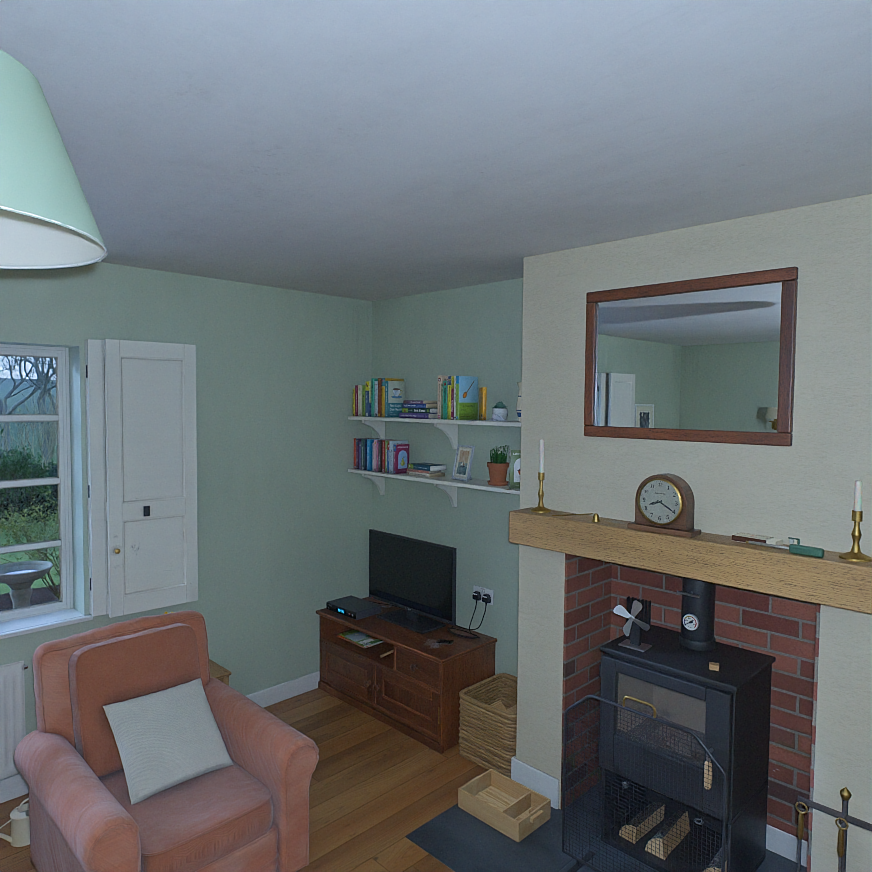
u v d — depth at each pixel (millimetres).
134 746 2346
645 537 2440
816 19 1126
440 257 3024
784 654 2633
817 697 2204
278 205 2232
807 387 2197
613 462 2713
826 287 2149
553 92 1400
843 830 1981
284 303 3912
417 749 3455
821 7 1092
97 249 1022
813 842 2225
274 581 3941
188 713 2501
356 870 2564
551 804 2965
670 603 2964
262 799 2300
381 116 1525
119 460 3143
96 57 1271
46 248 1085
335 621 4013
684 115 1507
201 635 2852
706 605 2645
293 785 2357
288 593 4014
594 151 1728
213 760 2451
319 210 2288
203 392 3579
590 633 3053
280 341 3904
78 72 1330
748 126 1564
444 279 3574
